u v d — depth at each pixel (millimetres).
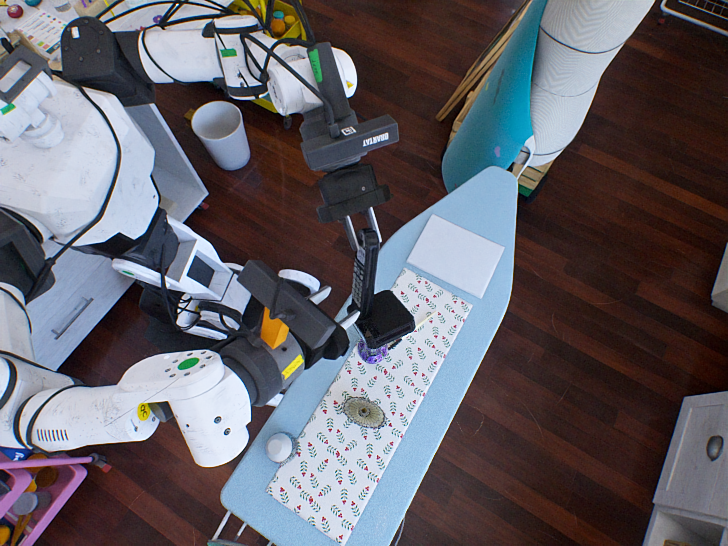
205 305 1303
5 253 639
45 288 720
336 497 923
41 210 660
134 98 831
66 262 1538
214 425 450
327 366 1032
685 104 2531
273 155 2329
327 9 2774
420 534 1665
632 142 2415
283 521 907
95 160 710
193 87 2500
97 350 1908
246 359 484
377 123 530
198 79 804
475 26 2743
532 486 1738
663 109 2512
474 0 2836
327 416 986
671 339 1984
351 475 940
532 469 1762
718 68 2648
